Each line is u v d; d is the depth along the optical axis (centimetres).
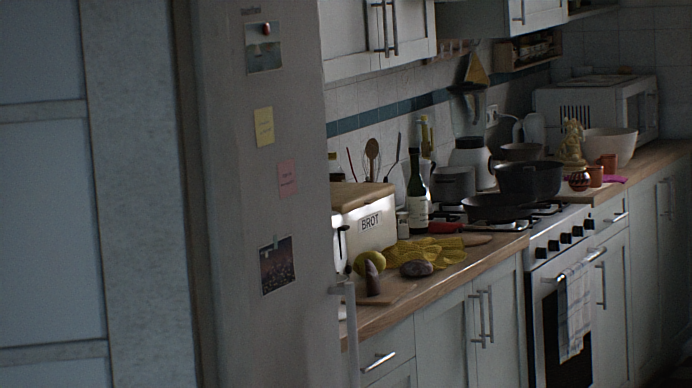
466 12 562.5
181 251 226.6
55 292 226.7
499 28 558.2
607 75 666.1
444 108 594.5
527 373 507.1
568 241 526.2
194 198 237.3
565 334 519.6
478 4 560.0
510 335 495.8
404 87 563.5
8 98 221.7
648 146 660.4
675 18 665.9
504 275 488.3
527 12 573.6
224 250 242.2
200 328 239.5
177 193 225.2
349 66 449.5
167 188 224.9
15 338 226.8
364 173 536.9
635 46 675.3
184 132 234.7
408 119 566.9
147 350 228.0
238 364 246.4
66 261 226.2
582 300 524.4
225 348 243.2
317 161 357.3
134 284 226.3
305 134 352.1
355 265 448.9
